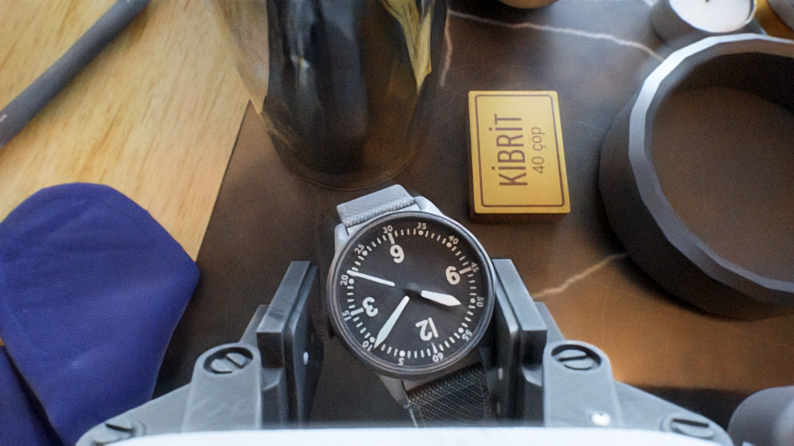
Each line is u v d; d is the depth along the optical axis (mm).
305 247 203
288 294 121
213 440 70
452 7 239
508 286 124
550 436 70
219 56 228
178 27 232
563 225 207
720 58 198
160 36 231
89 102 220
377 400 186
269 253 202
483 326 121
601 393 90
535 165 201
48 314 189
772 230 200
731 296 173
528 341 106
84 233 199
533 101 210
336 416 184
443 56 231
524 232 206
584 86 227
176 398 98
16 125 210
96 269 196
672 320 196
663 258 182
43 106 216
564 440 69
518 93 211
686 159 208
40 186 208
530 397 103
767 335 195
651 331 195
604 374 95
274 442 69
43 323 188
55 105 219
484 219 203
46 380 176
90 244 198
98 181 209
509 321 111
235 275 199
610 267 202
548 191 198
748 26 239
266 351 107
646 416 92
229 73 225
